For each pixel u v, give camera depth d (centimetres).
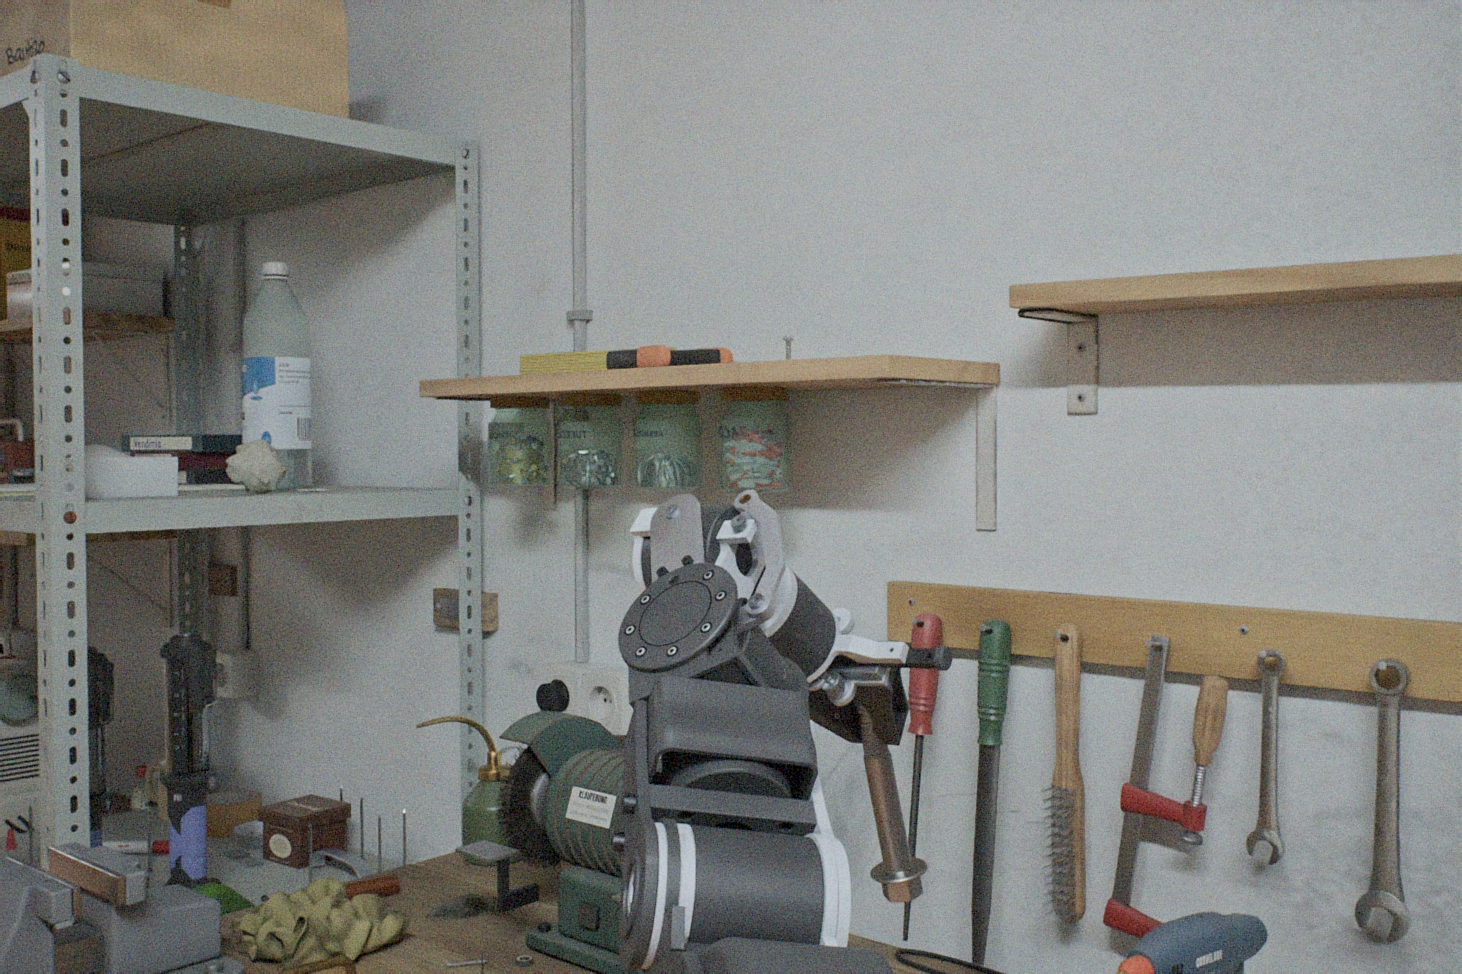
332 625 209.2
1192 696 121.3
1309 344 114.2
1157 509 123.1
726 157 155.6
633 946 53.4
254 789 224.9
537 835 143.8
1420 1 108.2
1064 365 128.8
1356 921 107.7
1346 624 110.9
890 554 142.0
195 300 230.1
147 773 221.9
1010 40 131.8
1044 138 129.7
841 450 145.9
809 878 54.7
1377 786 107.1
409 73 193.9
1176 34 121.1
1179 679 122.1
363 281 202.2
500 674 183.4
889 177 141.2
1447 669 106.1
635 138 165.0
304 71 168.2
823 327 147.1
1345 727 112.9
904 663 76.1
